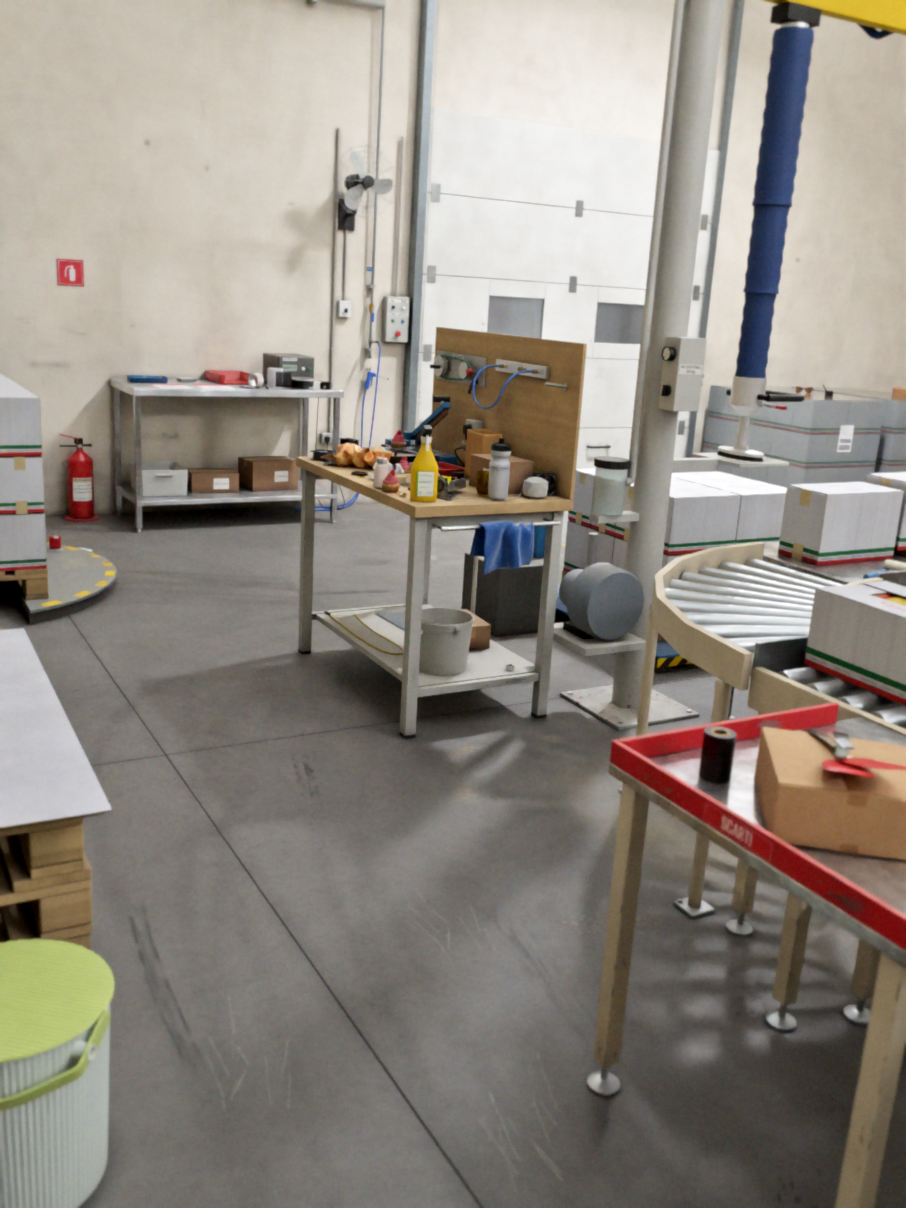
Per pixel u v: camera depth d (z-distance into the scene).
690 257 3.982
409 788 3.629
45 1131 1.825
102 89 6.819
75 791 2.141
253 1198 1.967
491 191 8.157
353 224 7.782
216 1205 1.947
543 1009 2.540
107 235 7.049
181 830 3.261
